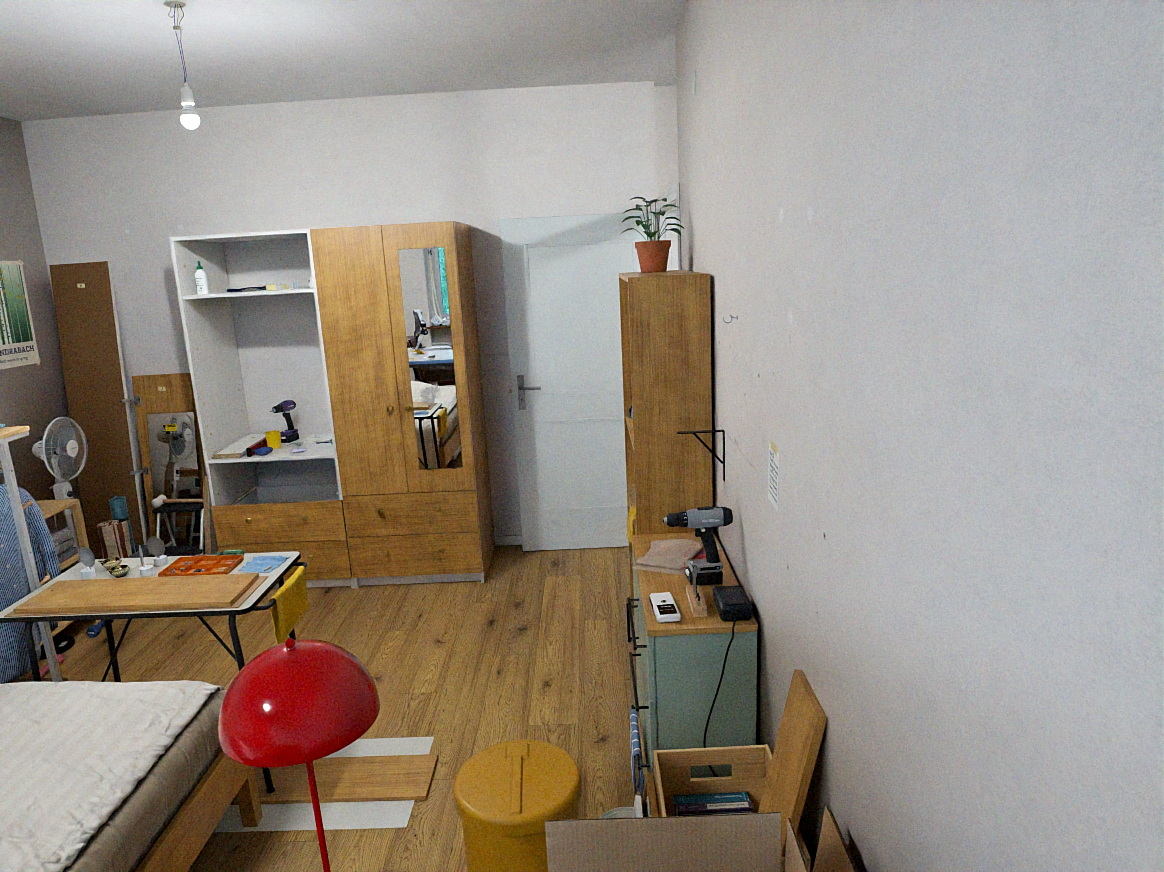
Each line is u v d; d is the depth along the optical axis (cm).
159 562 287.8
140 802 191.2
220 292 432.4
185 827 208.7
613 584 431.0
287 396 476.6
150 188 447.9
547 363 457.2
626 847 118.5
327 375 411.7
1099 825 69.0
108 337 463.5
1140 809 63.4
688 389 275.7
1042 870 78.5
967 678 94.1
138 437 482.7
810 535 161.8
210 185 447.6
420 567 437.0
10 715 220.7
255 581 269.0
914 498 108.0
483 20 308.2
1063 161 70.2
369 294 401.9
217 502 433.5
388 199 449.6
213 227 453.1
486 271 459.1
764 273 192.0
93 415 470.5
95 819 178.8
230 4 271.2
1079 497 70.5
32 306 444.6
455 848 241.1
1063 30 68.9
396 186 447.9
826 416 147.1
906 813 115.1
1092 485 68.5
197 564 287.8
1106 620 67.3
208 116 438.7
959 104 89.2
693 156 300.3
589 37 340.6
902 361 109.9
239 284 460.8
